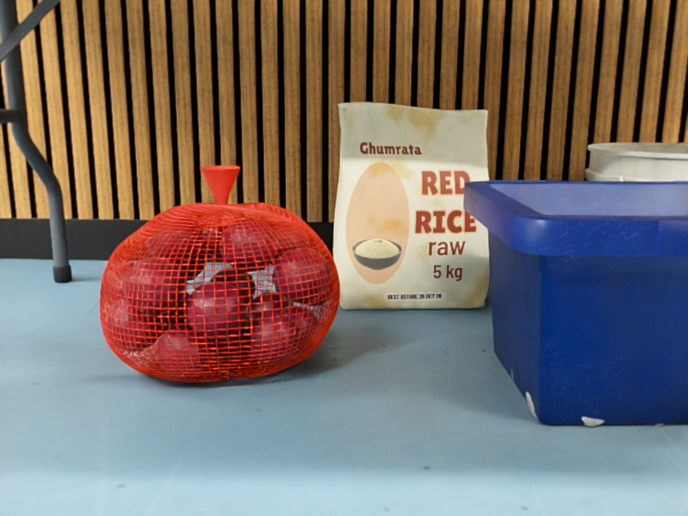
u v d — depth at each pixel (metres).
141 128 1.325
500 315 0.830
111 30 1.285
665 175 0.960
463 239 1.050
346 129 1.051
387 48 1.270
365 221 1.035
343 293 1.064
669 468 0.617
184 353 0.750
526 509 0.554
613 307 0.652
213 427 0.688
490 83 1.276
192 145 1.328
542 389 0.683
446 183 1.029
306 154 1.333
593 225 0.598
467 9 1.248
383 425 0.695
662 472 0.610
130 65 1.299
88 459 0.626
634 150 1.185
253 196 1.345
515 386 0.791
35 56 1.303
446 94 1.284
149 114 1.325
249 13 1.267
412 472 0.608
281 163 1.340
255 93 1.300
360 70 1.281
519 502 0.563
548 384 0.678
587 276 0.642
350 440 0.664
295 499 0.566
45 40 1.295
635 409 0.688
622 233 0.601
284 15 1.265
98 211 1.379
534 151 1.301
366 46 1.273
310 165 1.326
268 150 1.323
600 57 1.262
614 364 0.671
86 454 0.635
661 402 0.686
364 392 0.772
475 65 1.270
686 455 0.640
